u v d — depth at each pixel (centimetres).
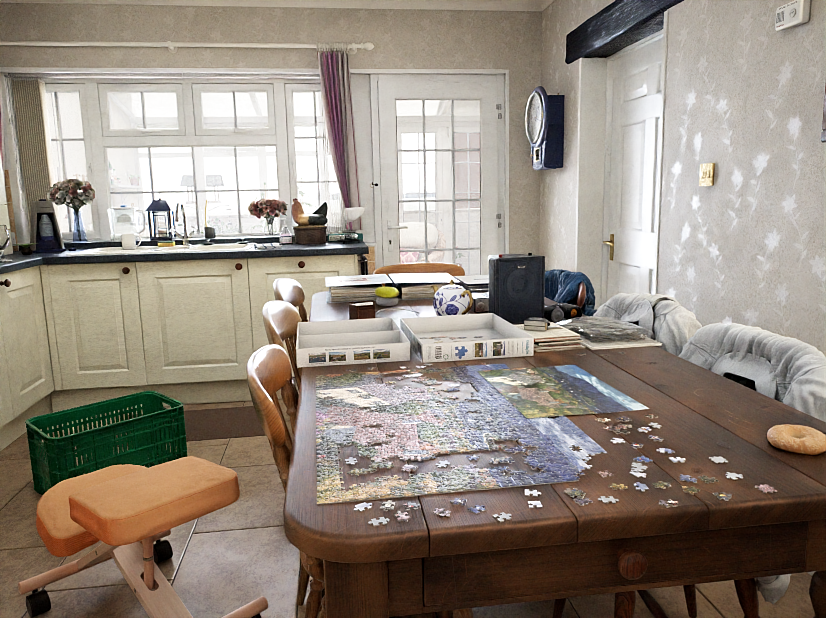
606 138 367.7
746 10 220.1
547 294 284.9
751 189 221.6
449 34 414.7
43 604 186.5
